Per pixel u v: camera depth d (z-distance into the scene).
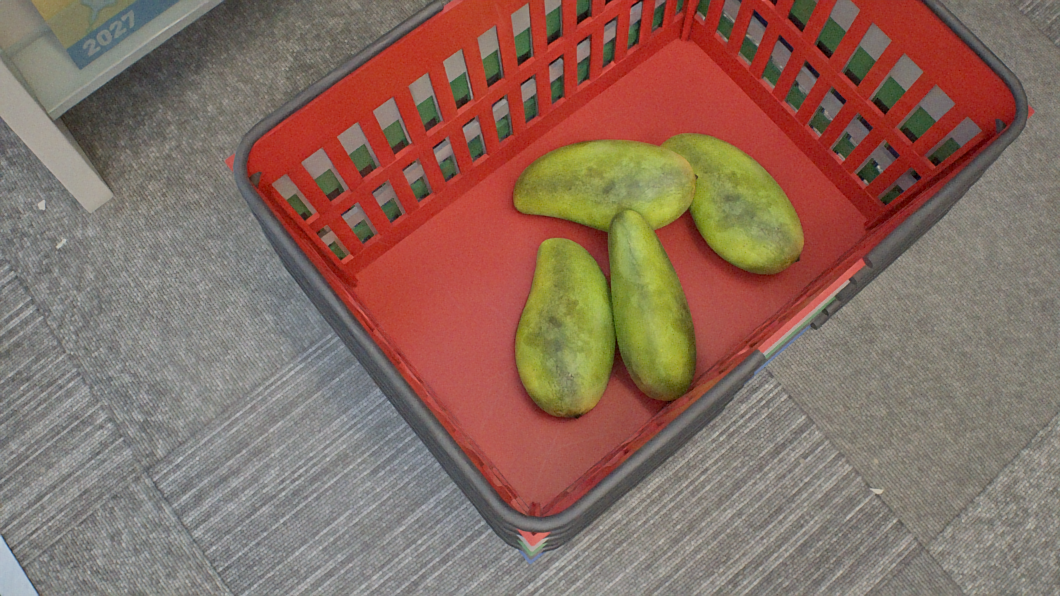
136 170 1.056
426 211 0.880
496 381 0.852
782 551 0.946
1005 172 1.064
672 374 0.797
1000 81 0.692
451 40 0.730
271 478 0.962
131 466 0.963
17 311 1.008
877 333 1.009
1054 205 1.053
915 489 0.963
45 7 0.836
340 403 0.984
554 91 0.894
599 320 0.813
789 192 0.905
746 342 0.834
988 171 1.064
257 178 0.692
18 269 1.022
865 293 1.022
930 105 0.764
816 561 0.943
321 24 1.109
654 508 0.957
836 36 0.809
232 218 1.040
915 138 0.810
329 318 0.732
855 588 0.935
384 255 0.884
